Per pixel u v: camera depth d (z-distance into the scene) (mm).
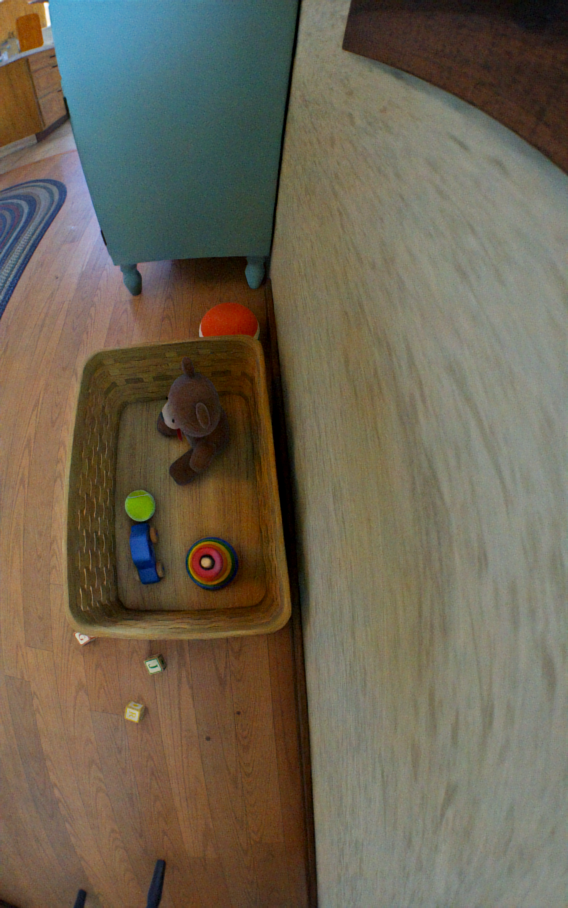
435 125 104
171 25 237
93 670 557
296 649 552
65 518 483
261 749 526
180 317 893
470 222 107
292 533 622
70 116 376
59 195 1165
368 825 173
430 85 92
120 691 547
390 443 215
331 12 150
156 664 554
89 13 165
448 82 70
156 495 708
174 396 544
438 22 51
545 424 87
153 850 366
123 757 481
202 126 457
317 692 429
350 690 280
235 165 556
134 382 711
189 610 624
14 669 520
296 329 533
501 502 110
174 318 891
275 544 523
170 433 728
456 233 118
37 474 701
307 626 514
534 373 90
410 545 187
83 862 295
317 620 439
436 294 145
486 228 98
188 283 945
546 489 86
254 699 572
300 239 452
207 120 446
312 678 468
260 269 877
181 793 460
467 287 120
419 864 84
